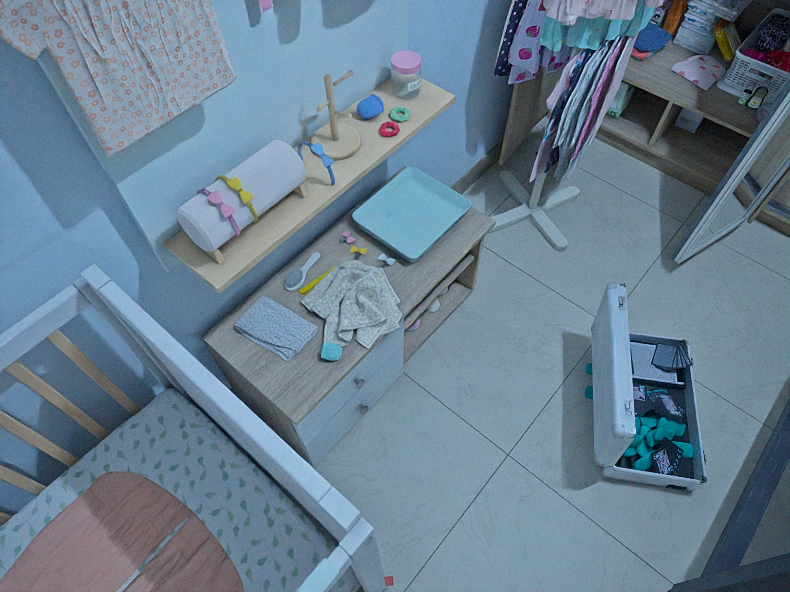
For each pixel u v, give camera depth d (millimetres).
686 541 1575
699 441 1630
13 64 776
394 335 1526
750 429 1749
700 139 2322
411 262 1551
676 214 2227
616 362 1481
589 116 1703
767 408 1786
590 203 2261
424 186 1697
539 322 1963
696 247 1991
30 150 859
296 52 1117
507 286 2046
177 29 809
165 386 1318
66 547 1112
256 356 1397
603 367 1585
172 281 1265
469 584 1520
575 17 1411
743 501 1425
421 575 1533
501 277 2067
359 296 1428
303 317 1457
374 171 1677
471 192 2298
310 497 773
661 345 1833
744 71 2037
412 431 1752
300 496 1014
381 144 1274
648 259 2108
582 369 1864
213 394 829
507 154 2247
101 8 711
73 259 1029
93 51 738
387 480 1671
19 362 968
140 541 1118
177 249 1115
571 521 1606
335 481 1671
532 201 2166
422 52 1525
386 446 1727
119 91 797
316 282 1512
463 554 1560
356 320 1423
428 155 1890
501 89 2045
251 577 1084
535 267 2091
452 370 1865
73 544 1115
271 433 797
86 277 945
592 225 2199
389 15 1274
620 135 2348
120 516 1144
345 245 1585
